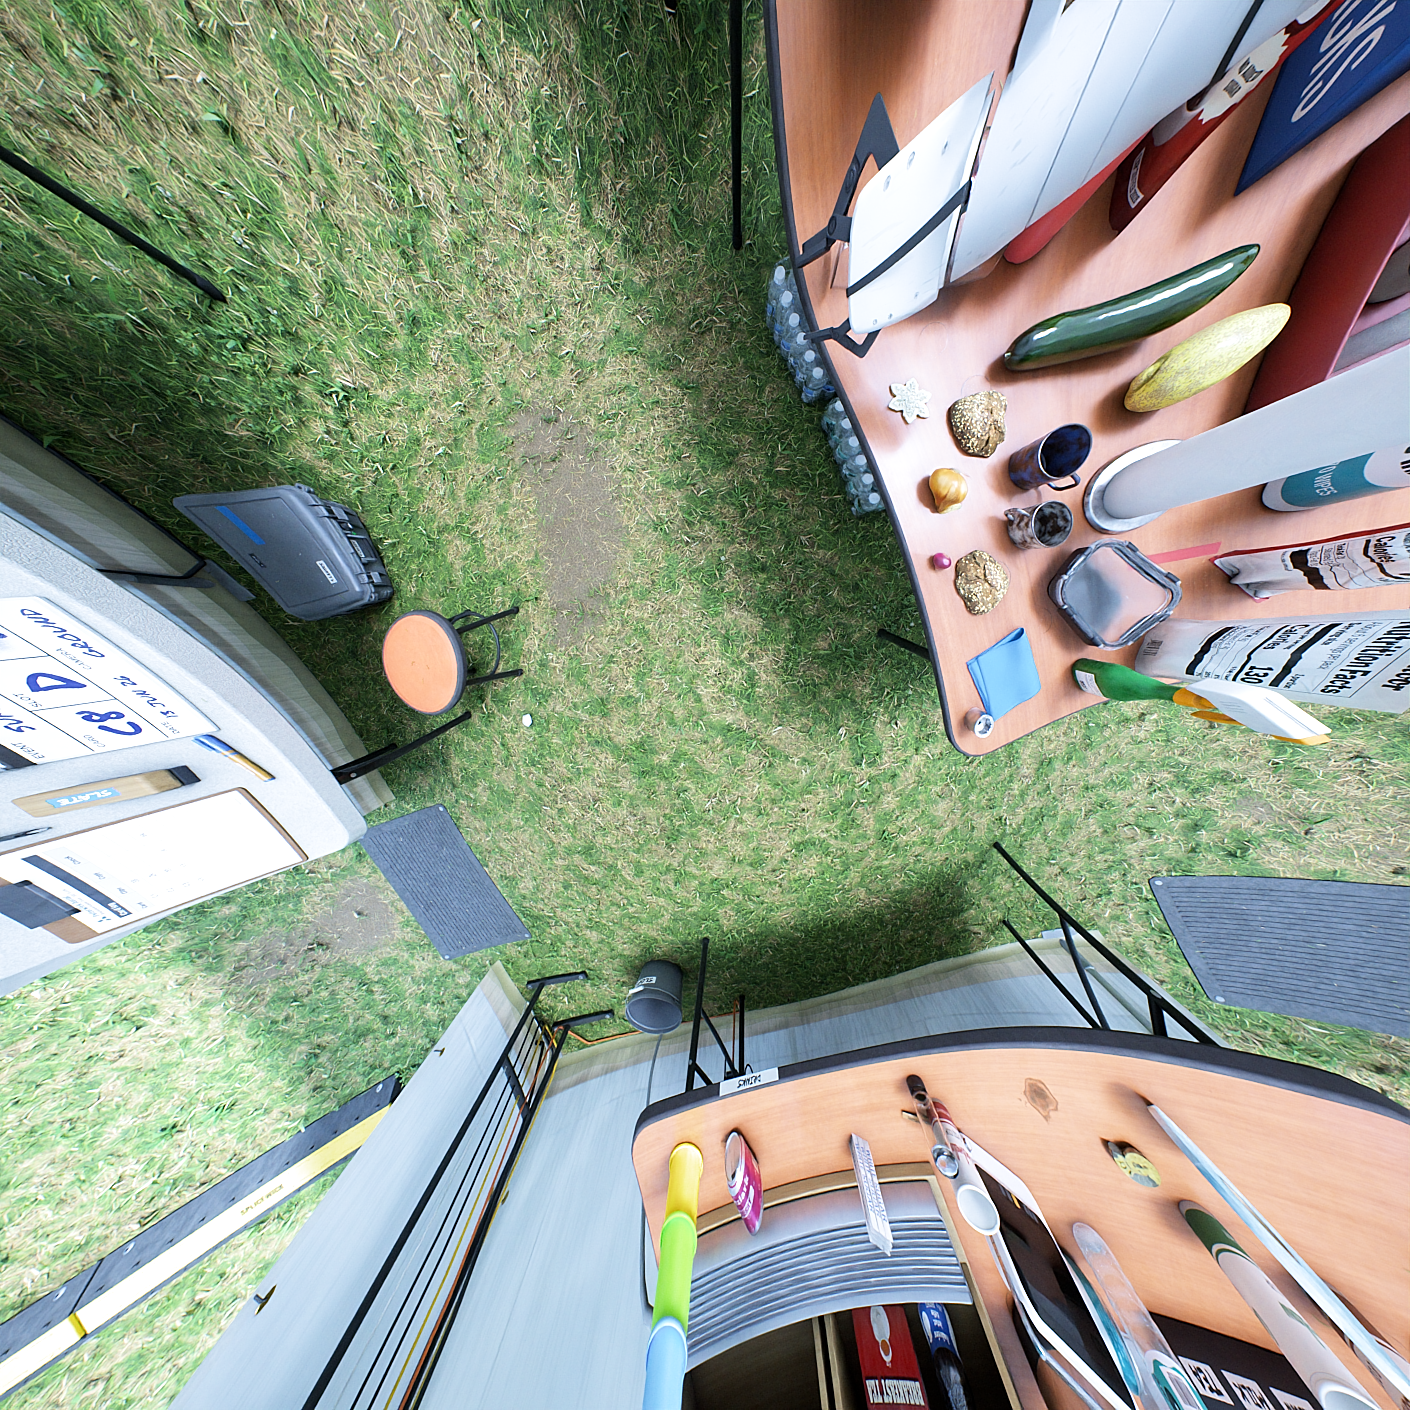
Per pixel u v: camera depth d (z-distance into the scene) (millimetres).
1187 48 323
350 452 1358
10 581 750
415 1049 2039
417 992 1965
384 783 1676
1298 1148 942
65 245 1293
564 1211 1648
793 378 1271
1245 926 1694
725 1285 1078
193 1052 1982
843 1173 1066
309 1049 2013
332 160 1208
